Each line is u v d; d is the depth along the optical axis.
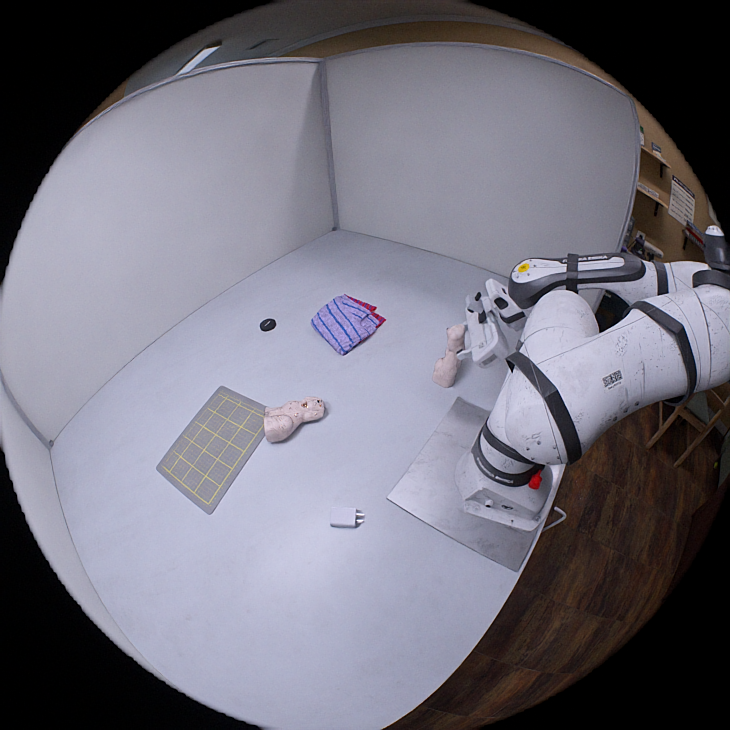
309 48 1.718
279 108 0.842
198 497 0.540
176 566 0.426
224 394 0.739
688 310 0.154
